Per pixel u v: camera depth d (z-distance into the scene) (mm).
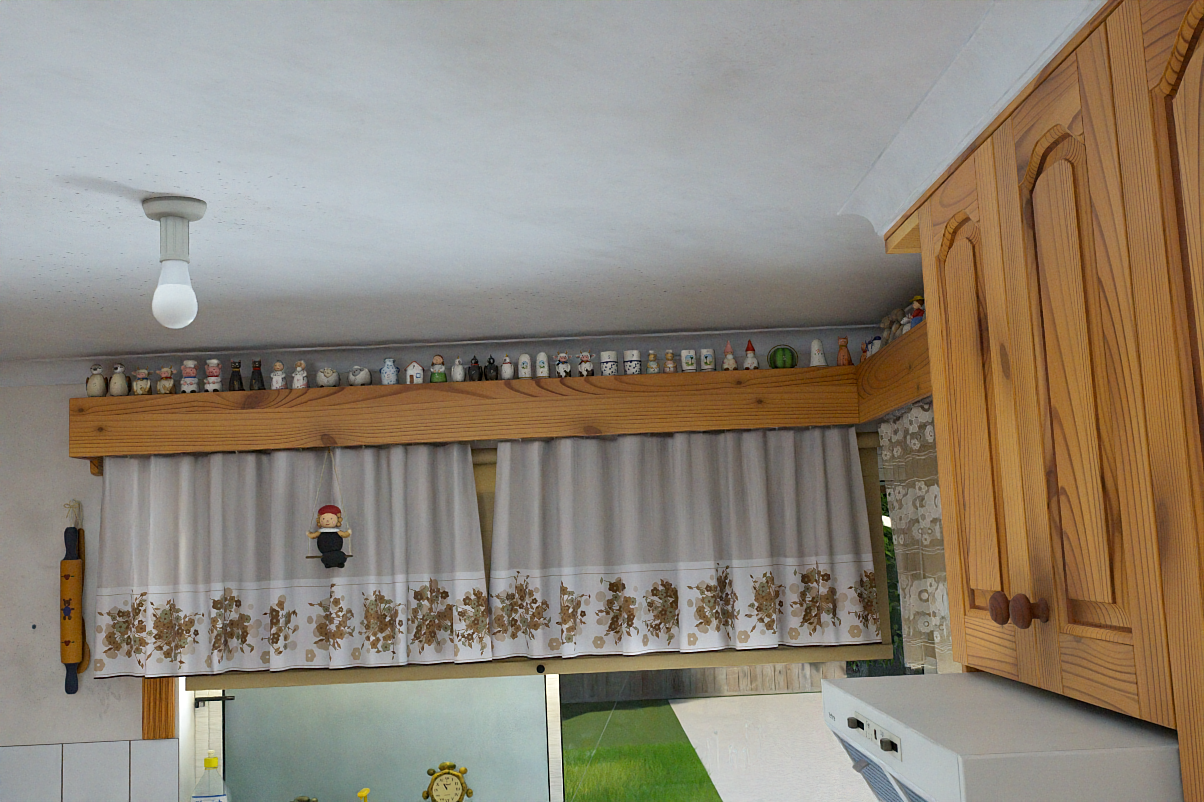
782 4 1154
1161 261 973
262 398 2793
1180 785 982
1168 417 972
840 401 2810
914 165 1595
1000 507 1392
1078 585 1164
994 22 1198
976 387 1438
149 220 1781
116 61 1217
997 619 1307
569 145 1531
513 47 1226
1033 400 1259
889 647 2863
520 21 1166
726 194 1779
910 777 1144
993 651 1417
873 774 1429
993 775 981
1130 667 1060
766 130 1508
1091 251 1124
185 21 1134
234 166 1555
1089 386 1120
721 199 1804
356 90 1320
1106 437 1105
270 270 2120
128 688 2859
